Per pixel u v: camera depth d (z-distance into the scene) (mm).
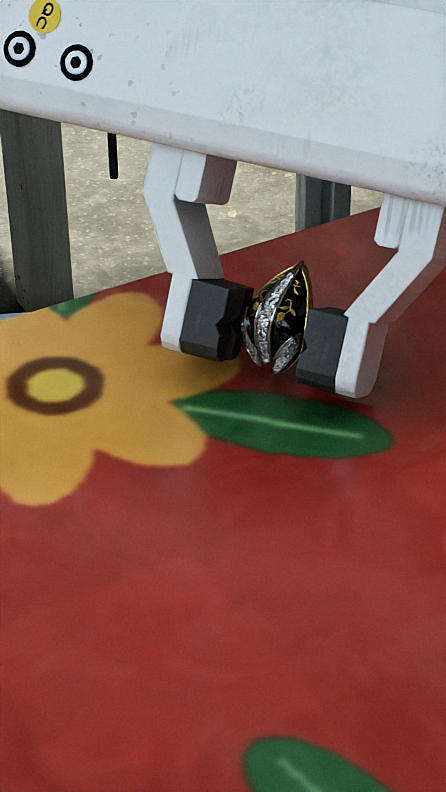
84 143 2089
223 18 356
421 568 331
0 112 1639
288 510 346
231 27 356
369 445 364
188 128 361
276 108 353
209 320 373
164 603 323
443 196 343
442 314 407
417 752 291
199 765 289
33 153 1637
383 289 357
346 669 308
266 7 353
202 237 383
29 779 287
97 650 313
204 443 365
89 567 332
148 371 388
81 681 306
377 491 351
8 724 297
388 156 345
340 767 288
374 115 346
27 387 383
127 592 326
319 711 299
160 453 362
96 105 368
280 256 431
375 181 348
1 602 324
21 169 1641
